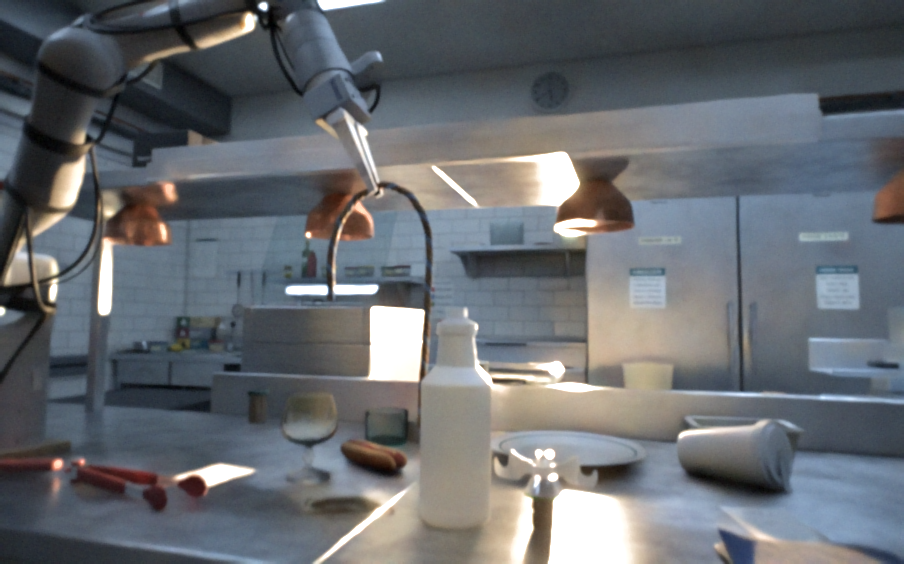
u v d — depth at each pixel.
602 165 0.907
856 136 0.768
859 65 3.370
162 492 0.694
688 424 1.141
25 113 3.239
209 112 4.285
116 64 0.831
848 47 3.392
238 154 1.016
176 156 1.052
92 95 0.810
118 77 0.852
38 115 0.816
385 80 4.189
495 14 3.281
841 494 0.802
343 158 0.947
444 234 3.979
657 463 0.967
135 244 1.339
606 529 0.653
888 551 0.564
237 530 0.635
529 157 0.868
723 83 3.564
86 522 0.654
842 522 0.687
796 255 2.725
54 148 0.840
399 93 4.151
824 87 3.411
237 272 4.402
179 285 4.462
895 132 0.756
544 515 0.646
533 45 3.642
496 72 3.965
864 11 3.209
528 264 3.806
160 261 4.275
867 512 0.725
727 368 2.770
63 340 3.509
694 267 2.842
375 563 0.553
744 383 2.747
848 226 2.675
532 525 0.655
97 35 0.813
